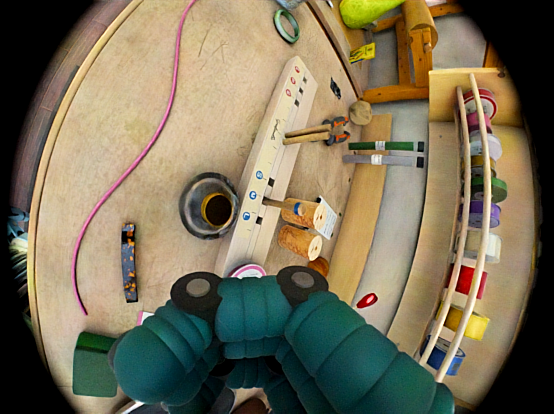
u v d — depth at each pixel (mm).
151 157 152
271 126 226
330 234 490
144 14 91
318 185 393
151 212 163
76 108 80
